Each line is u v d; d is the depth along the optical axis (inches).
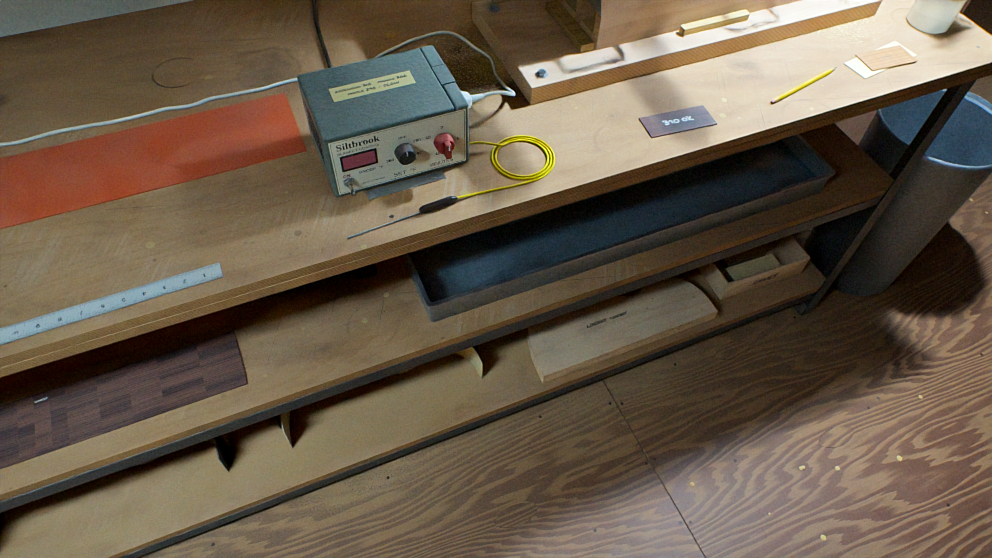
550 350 66.36
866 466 67.67
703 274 74.04
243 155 41.59
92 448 45.10
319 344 50.32
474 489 65.05
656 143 43.50
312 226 38.52
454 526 62.95
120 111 43.67
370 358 49.77
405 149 38.18
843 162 63.66
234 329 50.85
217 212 38.91
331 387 49.25
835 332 76.96
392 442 61.77
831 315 78.32
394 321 51.72
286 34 49.07
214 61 46.98
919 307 79.39
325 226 38.55
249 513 59.49
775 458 67.86
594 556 61.77
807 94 46.92
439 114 38.00
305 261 37.04
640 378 72.69
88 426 45.91
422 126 38.14
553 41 47.22
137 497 58.13
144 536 56.26
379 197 39.99
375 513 63.42
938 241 85.52
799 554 62.45
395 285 53.70
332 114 37.38
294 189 40.15
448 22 50.58
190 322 50.99
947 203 66.58
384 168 39.38
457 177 41.15
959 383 73.57
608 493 65.23
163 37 48.40
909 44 50.79
